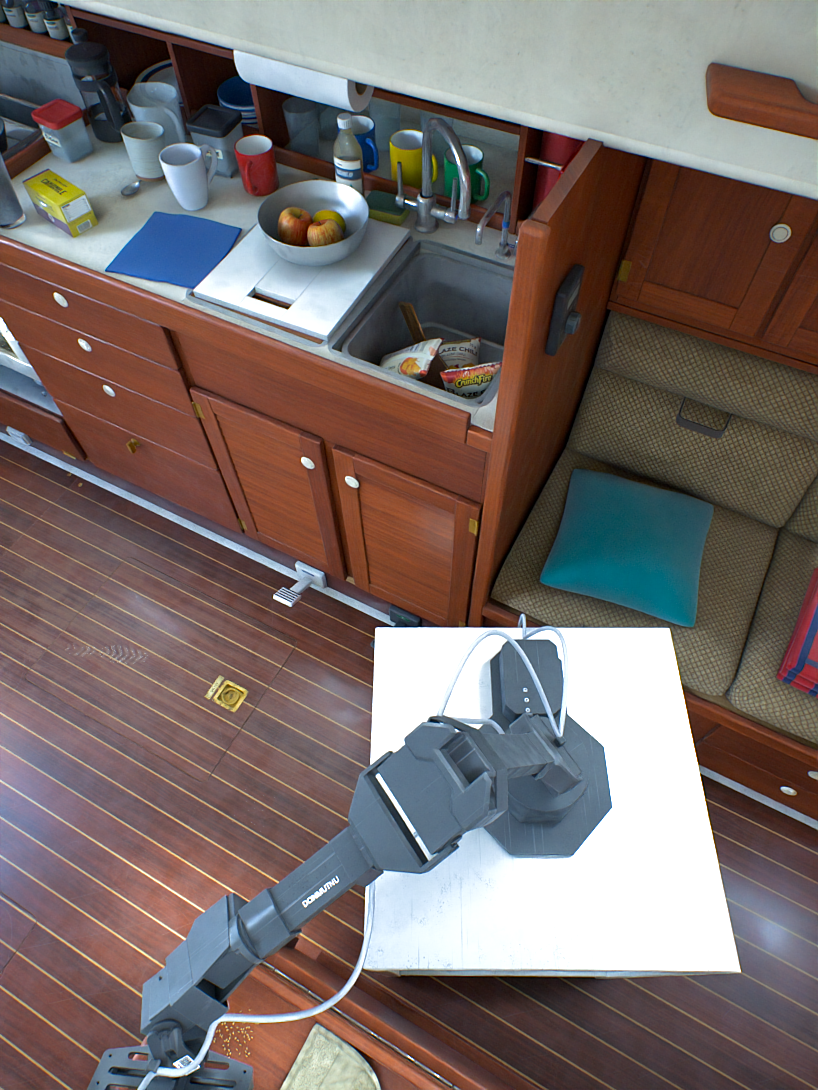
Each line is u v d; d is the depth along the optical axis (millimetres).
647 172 1245
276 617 1978
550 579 1473
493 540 1366
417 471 1346
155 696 1860
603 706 1058
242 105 1542
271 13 976
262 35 1014
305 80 1179
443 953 892
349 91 1163
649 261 1353
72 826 1692
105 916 1590
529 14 815
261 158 1433
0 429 2330
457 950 893
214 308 1314
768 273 1263
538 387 1174
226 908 660
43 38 1666
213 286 1329
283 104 1540
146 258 1389
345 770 1753
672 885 930
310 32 972
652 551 1435
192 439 1663
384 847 621
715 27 738
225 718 1827
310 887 634
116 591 2028
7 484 2235
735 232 1241
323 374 1220
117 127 1547
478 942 898
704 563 1570
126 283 1313
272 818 1695
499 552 1526
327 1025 839
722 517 1630
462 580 1563
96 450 2012
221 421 1534
